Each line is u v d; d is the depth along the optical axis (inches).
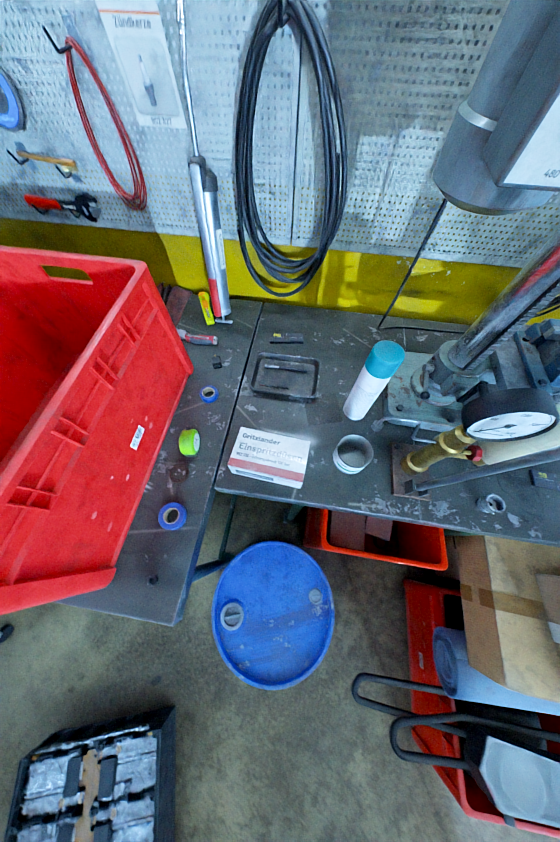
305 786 38.65
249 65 16.50
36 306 24.46
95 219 29.12
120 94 20.44
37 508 13.11
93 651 45.61
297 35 16.84
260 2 16.01
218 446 25.72
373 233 26.91
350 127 20.10
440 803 37.98
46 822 33.47
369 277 31.19
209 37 17.44
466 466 24.92
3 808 37.54
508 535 22.15
